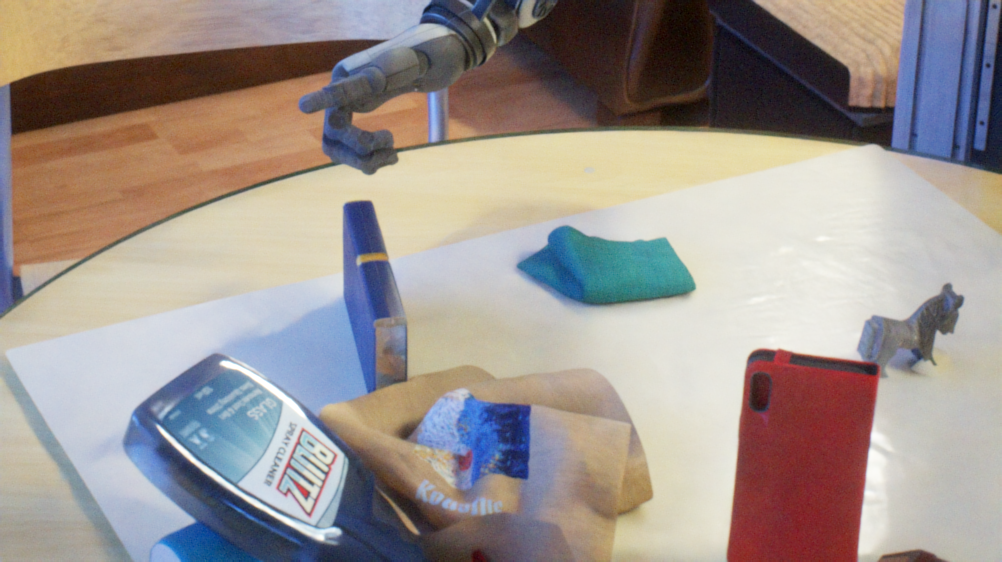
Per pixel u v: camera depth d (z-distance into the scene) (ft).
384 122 12.997
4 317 6.550
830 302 6.619
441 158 7.378
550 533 5.293
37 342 6.442
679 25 12.513
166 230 6.974
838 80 11.122
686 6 12.479
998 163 7.833
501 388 5.943
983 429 6.091
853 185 7.206
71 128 12.896
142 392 6.194
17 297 8.769
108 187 12.330
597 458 5.610
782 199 7.125
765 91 11.750
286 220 7.033
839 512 5.439
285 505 5.306
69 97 12.883
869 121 11.087
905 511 5.784
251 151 12.690
